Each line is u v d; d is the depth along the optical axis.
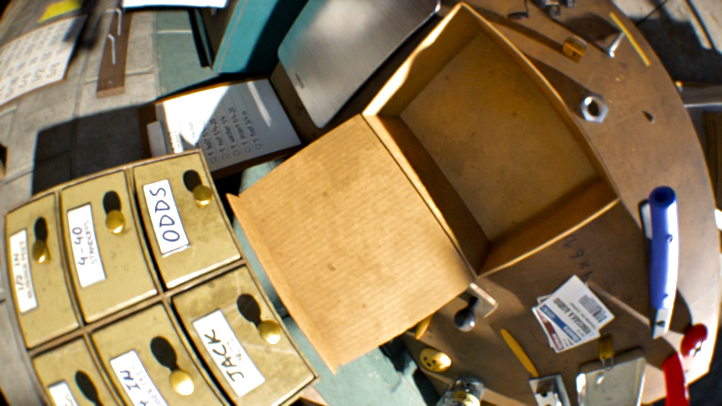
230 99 0.442
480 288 0.337
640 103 0.148
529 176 0.258
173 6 0.499
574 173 0.222
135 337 0.120
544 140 0.236
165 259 0.168
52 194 0.099
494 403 0.364
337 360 0.234
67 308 0.083
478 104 0.273
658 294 0.128
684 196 0.127
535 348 0.296
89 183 0.135
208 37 0.449
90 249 0.119
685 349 0.094
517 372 0.322
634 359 0.165
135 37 0.372
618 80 0.159
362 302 0.250
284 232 0.266
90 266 0.114
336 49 0.347
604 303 0.220
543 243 0.197
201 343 0.156
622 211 0.193
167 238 0.175
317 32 0.360
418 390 0.441
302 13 0.367
